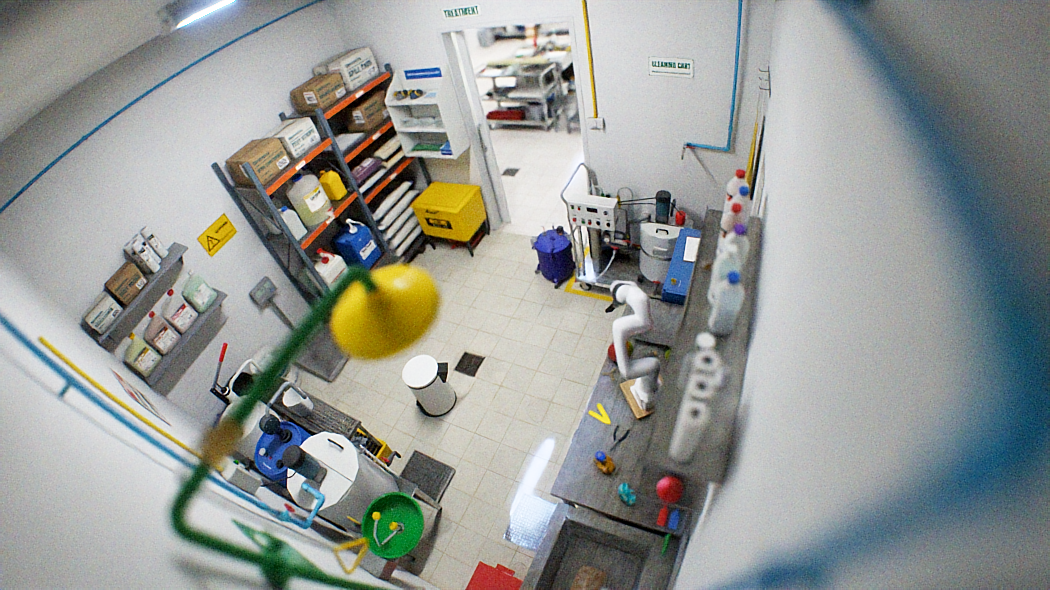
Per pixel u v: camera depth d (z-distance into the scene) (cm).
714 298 127.0
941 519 10.3
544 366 320.5
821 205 62.4
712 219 171.3
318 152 287.6
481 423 295.7
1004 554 10.1
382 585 138.6
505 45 938.5
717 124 263.8
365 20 304.9
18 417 39.2
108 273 200.9
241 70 256.0
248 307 311.6
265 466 211.6
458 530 245.0
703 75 243.2
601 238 329.2
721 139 270.4
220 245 277.6
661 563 145.9
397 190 393.2
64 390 65.3
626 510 163.4
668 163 303.2
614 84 274.3
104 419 81.2
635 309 172.6
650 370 175.6
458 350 343.4
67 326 143.5
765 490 57.6
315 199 296.3
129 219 208.5
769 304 103.7
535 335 341.7
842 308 43.7
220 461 54.5
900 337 27.1
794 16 110.5
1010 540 10.1
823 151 64.6
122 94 182.8
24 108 85.3
